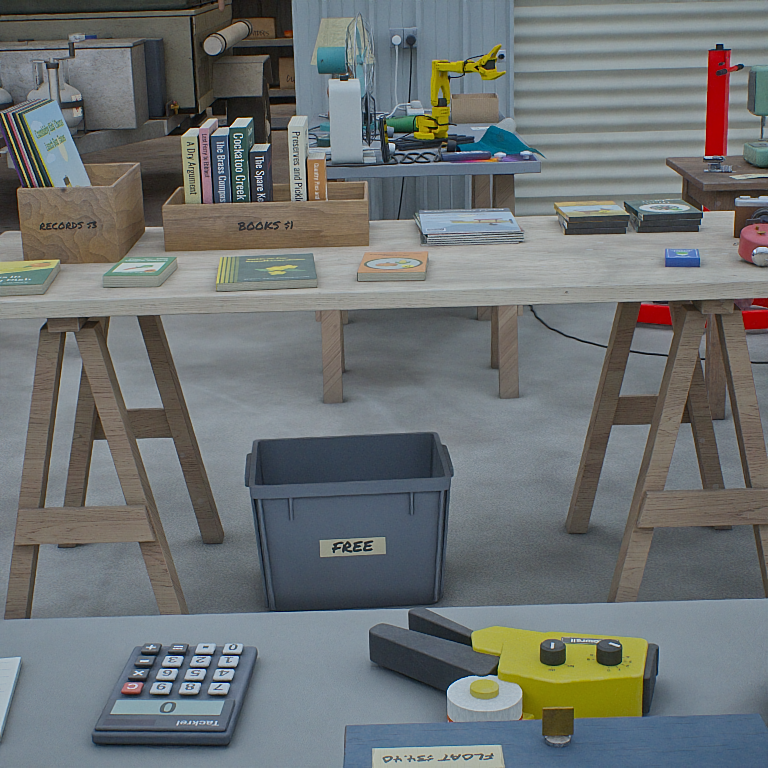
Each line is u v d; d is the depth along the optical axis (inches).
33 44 287.32
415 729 41.21
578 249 120.27
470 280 109.94
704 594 125.96
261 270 112.10
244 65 344.30
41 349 110.81
